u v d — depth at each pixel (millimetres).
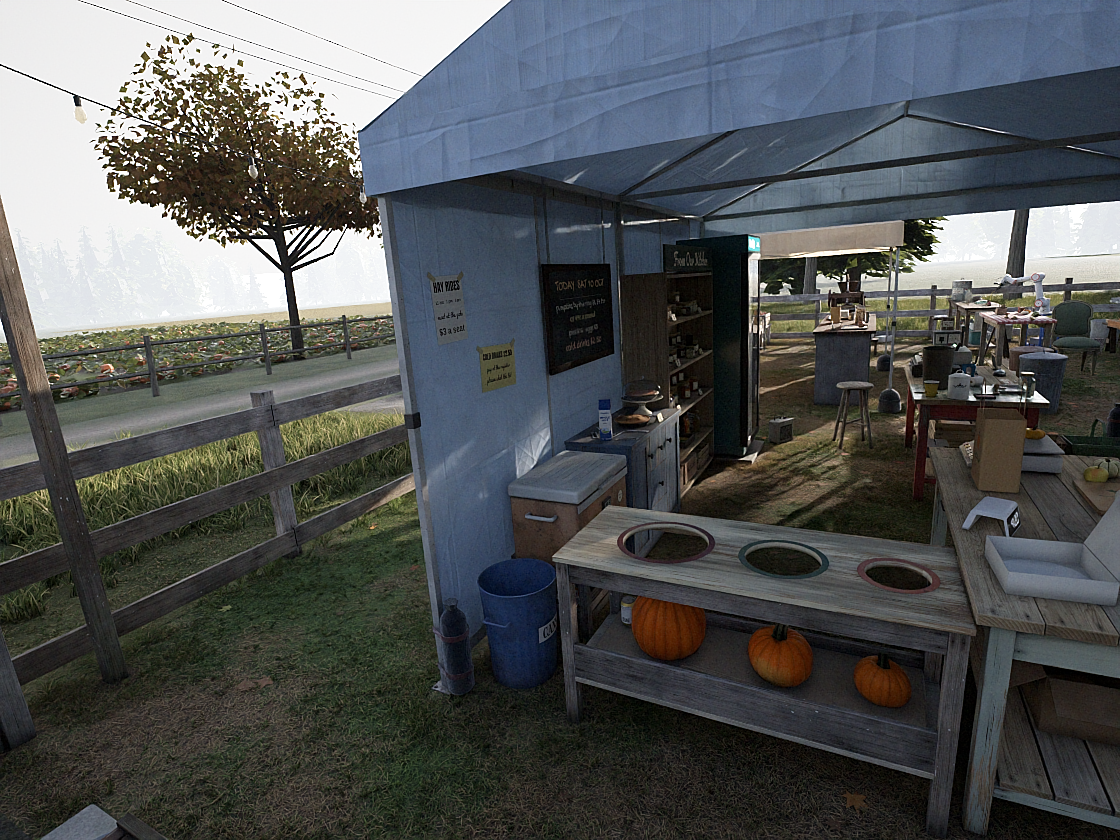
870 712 1909
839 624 1724
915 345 11682
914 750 1702
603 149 1655
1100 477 2300
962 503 2250
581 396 3686
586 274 3567
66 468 2507
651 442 3523
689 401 4690
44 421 2429
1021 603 1578
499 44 1725
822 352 7075
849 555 1996
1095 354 7754
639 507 3413
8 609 3316
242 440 7109
